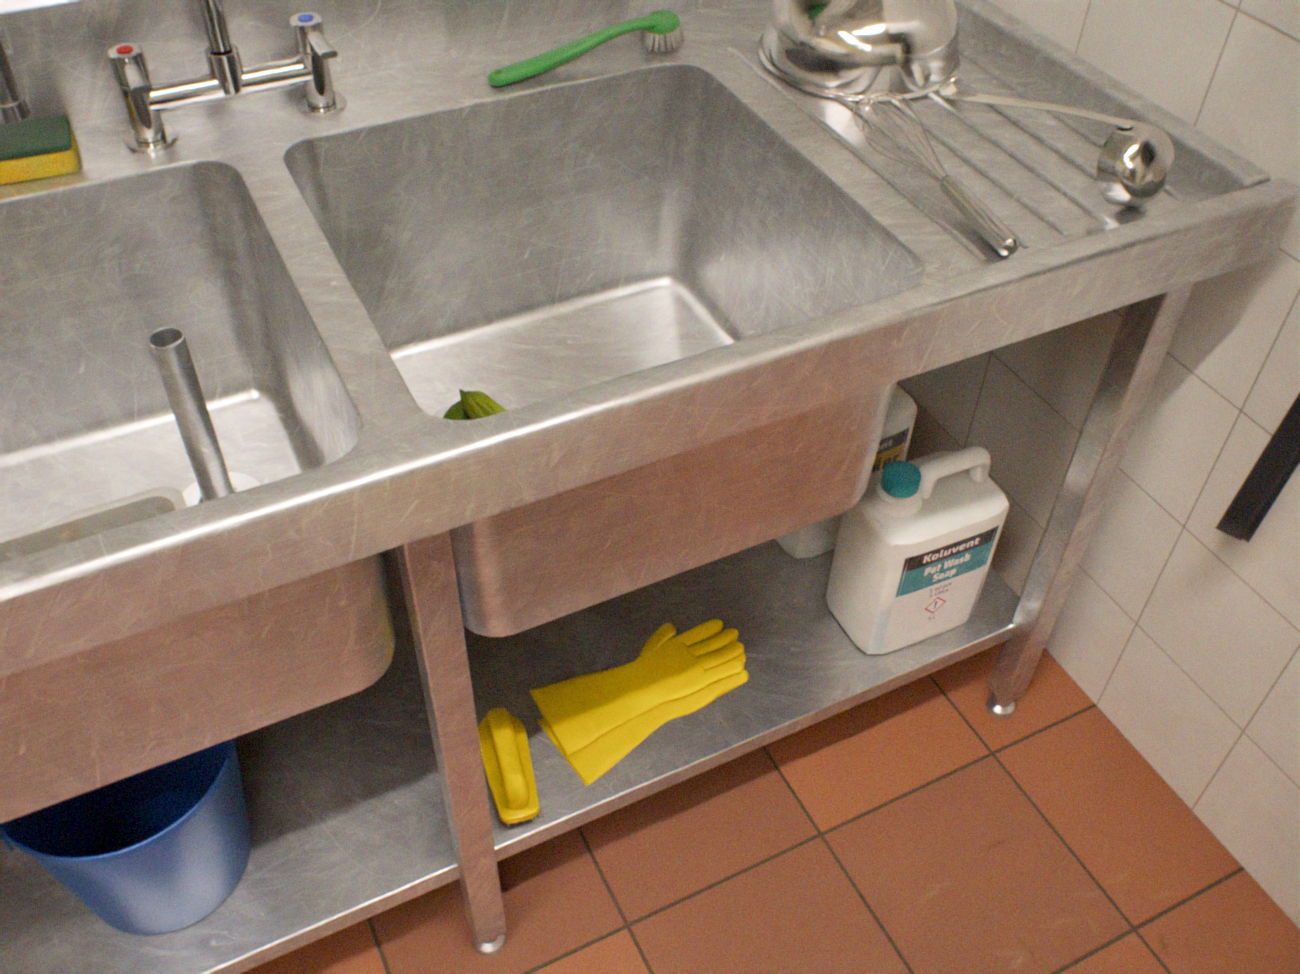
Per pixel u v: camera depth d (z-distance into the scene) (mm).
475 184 1386
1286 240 1289
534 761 1513
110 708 982
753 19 1492
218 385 1396
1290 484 1383
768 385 993
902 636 1630
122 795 1430
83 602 812
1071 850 1665
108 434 1361
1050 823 1694
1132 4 1376
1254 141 1287
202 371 1375
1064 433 1712
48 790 1015
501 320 1519
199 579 846
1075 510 1494
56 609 805
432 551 996
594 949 1549
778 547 1782
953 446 1971
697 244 1536
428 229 1395
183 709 1024
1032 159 1264
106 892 1235
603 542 1137
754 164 1352
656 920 1579
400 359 1473
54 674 927
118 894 1241
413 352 1480
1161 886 1630
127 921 1305
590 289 1558
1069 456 1717
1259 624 1491
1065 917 1595
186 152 1233
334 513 864
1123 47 1406
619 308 1561
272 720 1093
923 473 1508
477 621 1151
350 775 1493
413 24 1352
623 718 1545
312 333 1055
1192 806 1710
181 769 1444
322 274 1087
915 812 1701
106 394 1338
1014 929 1582
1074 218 1184
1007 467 1857
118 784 1418
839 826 1683
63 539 1190
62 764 1001
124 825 1433
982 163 1256
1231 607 1524
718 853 1649
